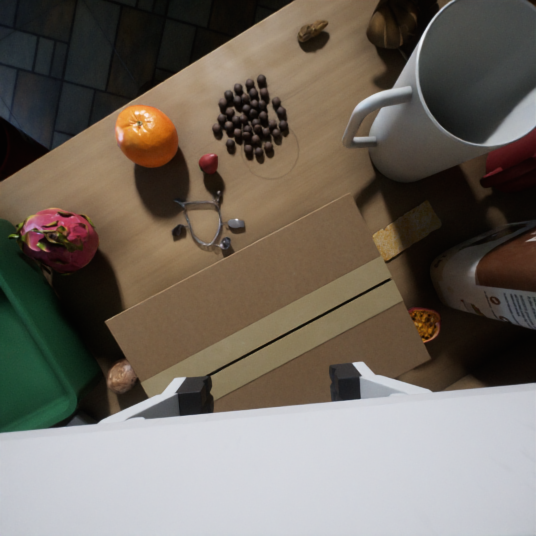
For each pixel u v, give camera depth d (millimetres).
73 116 1164
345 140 321
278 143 381
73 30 1139
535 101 261
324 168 386
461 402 65
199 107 372
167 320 267
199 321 269
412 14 338
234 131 370
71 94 1157
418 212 395
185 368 271
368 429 57
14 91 1146
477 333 415
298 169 384
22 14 1126
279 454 52
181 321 268
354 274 272
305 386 279
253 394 277
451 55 299
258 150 373
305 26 359
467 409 62
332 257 271
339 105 381
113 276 383
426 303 408
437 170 323
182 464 51
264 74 373
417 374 415
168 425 64
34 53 1139
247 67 371
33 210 371
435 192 396
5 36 1129
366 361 280
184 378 113
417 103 244
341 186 389
